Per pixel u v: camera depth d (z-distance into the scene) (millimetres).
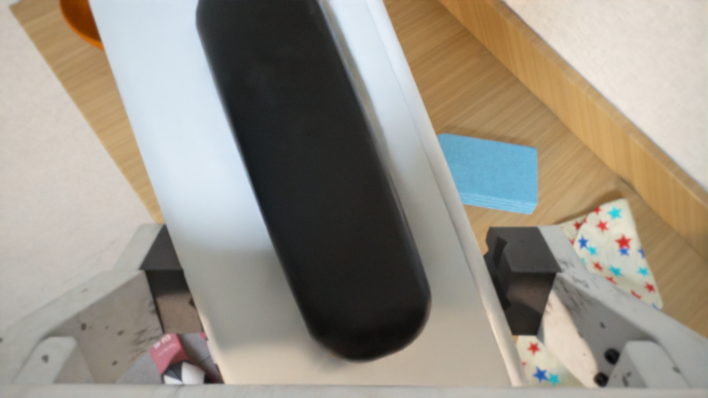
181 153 90
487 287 92
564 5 450
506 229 102
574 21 451
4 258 858
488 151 470
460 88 520
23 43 563
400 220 82
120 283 87
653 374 70
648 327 78
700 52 377
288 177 81
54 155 737
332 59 83
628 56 427
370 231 81
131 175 455
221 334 89
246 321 89
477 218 465
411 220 91
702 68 383
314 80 82
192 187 90
